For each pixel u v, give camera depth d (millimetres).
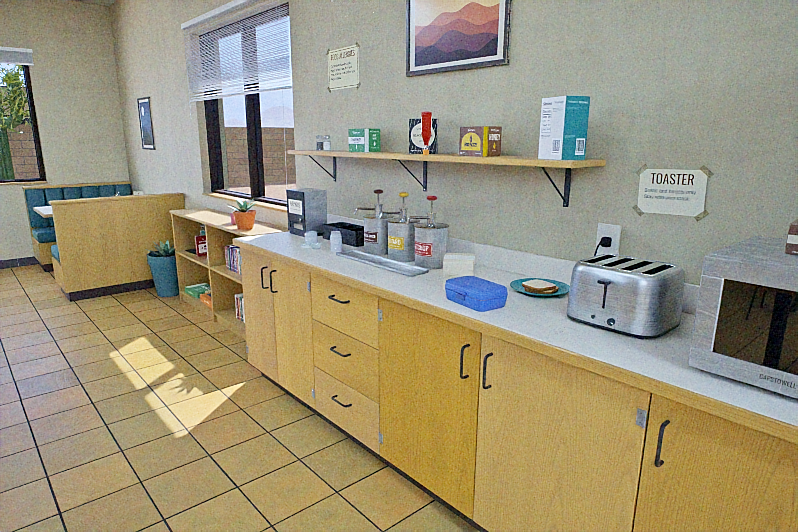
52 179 6177
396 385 2135
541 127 1907
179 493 2227
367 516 2095
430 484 2070
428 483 2078
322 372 2577
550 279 2152
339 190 3220
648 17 1725
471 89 2328
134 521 2062
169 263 4854
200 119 4745
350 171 3104
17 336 3972
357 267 2384
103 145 6461
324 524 2051
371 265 2419
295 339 2736
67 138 6200
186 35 4616
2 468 2386
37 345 3802
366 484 2290
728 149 1612
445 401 1924
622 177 1877
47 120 6037
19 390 3125
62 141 6172
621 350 1458
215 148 4838
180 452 2517
